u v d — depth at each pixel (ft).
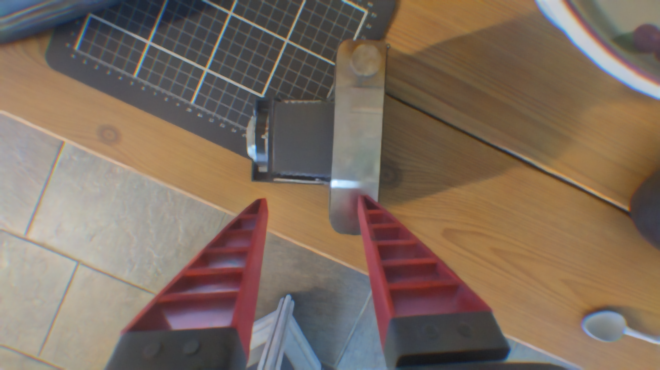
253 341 3.460
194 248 3.845
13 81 0.833
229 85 0.849
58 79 0.837
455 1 0.863
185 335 0.304
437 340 0.304
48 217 3.743
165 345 0.296
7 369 3.868
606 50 0.539
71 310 3.843
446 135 0.892
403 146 0.889
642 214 0.832
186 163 0.868
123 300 3.859
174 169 0.868
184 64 0.840
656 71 0.565
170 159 0.866
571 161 0.913
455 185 0.904
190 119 0.852
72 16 0.783
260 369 2.542
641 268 0.948
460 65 0.878
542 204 0.919
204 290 0.392
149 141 0.860
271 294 3.930
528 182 0.912
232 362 0.293
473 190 0.908
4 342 3.841
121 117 0.852
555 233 0.928
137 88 0.840
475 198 0.910
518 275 0.934
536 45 0.882
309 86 0.858
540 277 0.937
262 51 0.846
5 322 3.822
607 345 0.963
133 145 0.859
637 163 0.921
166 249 3.832
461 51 0.875
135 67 0.836
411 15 0.861
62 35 0.822
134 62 0.835
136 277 3.844
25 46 0.827
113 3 0.794
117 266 3.824
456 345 0.300
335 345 4.018
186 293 0.348
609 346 0.964
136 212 3.781
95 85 0.835
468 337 0.307
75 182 3.724
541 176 0.913
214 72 0.845
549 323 0.950
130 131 0.855
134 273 3.839
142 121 0.855
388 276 0.404
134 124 0.854
